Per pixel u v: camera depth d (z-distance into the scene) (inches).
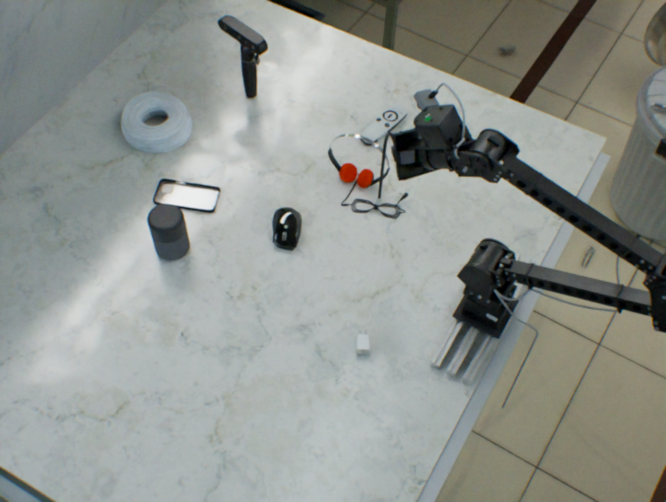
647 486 97.59
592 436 100.92
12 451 64.12
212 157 81.33
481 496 96.41
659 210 111.24
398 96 86.66
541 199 56.67
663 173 106.05
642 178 109.62
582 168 81.76
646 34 129.97
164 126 80.45
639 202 112.75
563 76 135.99
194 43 90.39
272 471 63.76
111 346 69.43
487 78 135.27
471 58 137.83
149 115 82.96
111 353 69.06
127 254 74.66
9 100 78.40
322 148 82.35
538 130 84.47
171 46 90.03
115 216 77.00
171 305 71.80
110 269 73.71
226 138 82.77
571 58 138.45
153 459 64.05
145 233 76.01
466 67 136.60
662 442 100.72
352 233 76.61
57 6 78.61
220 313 71.48
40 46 78.94
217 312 71.53
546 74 136.15
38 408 66.16
